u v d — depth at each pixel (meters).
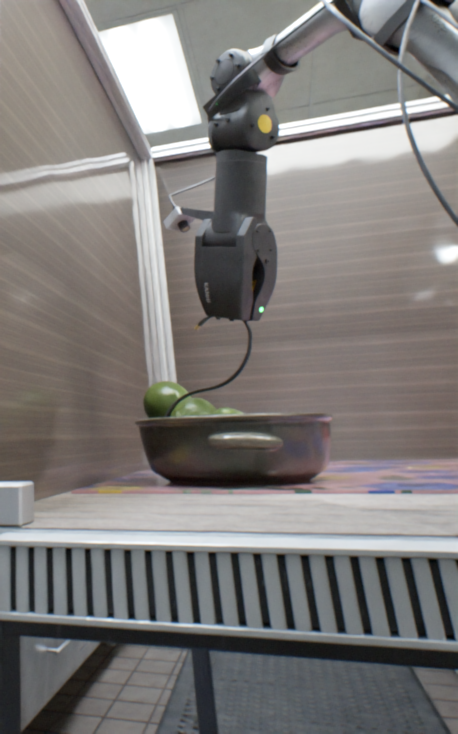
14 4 0.772
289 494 0.588
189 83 3.386
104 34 2.956
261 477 0.652
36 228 0.721
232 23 2.906
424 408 1.204
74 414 0.749
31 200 0.719
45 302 0.711
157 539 0.369
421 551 0.314
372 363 1.262
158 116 3.725
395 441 1.202
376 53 3.169
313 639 0.316
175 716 2.072
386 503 0.492
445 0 0.565
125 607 0.352
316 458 0.669
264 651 0.354
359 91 3.518
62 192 0.847
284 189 1.450
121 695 2.283
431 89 0.417
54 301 0.742
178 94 3.492
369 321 1.291
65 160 0.887
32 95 0.785
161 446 0.704
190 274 1.457
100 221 1.039
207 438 0.664
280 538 0.360
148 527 0.398
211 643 0.364
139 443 1.062
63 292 0.782
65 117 0.924
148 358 1.260
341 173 1.417
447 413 1.188
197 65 3.227
